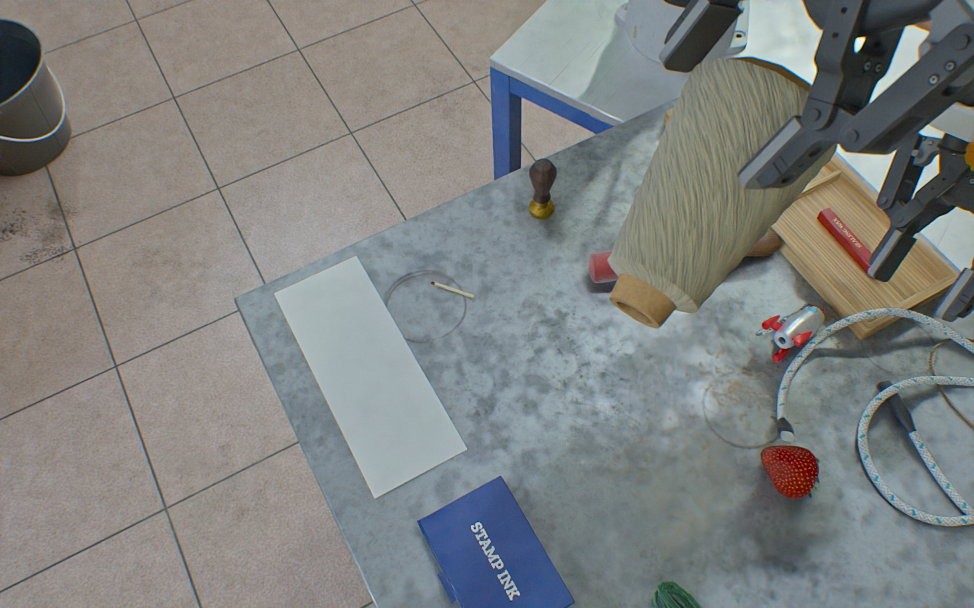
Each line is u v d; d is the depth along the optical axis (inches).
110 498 59.35
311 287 29.69
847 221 30.28
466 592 23.57
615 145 32.82
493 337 28.47
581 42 44.24
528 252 30.27
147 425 62.23
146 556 57.10
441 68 81.10
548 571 23.81
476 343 28.36
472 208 31.40
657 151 15.19
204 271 69.40
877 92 41.70
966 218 37.49
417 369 27.84
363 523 25.23
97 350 65.75
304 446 26.60
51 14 87.18
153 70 82.24
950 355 27.57
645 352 27.98
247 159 75.73
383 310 29.09
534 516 25.19
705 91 14.63
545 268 29.88
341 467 26.19
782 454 24.37
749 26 44.49
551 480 25.76
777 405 26.54
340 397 27.39
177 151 76.51
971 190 21.37
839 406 26.75
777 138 13.16
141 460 60.79
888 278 23.56
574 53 43.82
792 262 29.51
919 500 25.07
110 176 75.19
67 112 79.58
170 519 58.41
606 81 42.67
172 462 60.63
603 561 24.42
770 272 29.50
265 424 61.98
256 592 55.62
